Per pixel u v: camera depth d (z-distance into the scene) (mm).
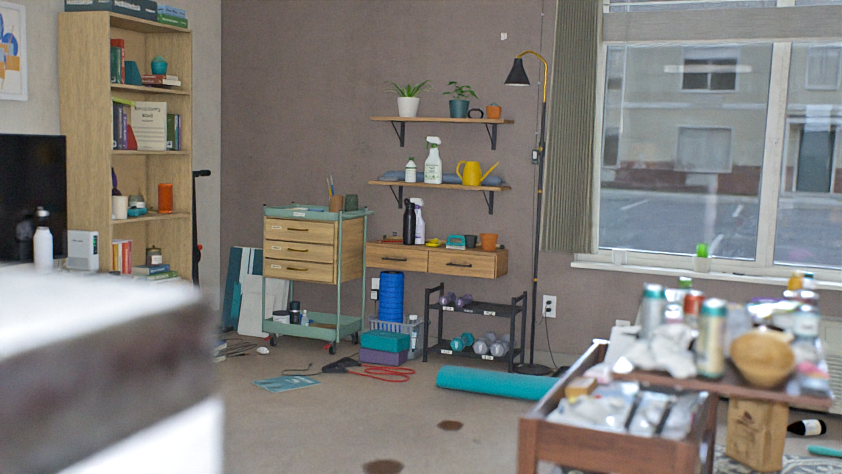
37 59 3905
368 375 4225
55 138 3763
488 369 4444
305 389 3980
